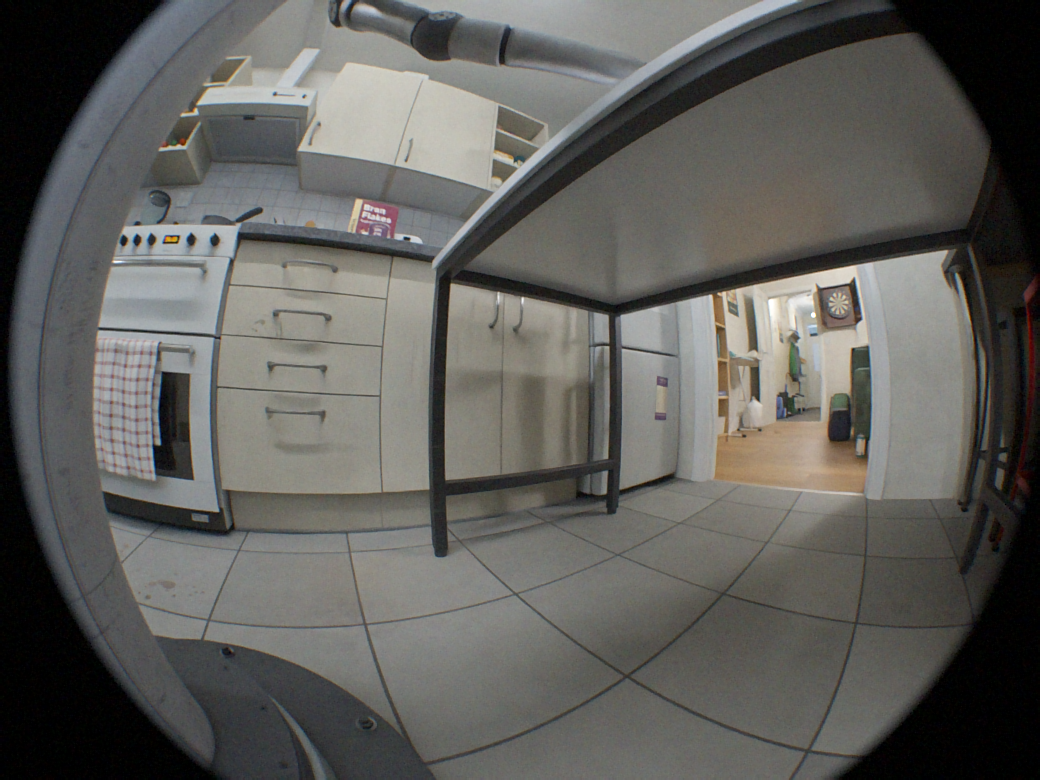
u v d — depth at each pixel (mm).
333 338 797
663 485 1444
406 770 113
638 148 364
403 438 890
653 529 928
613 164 407
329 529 783
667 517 1020
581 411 1266
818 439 2128
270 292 694
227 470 588
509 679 330
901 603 175
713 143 320
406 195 1394
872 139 171
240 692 94
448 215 1614
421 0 812
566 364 1239
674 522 965
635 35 1058
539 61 309
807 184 333
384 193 1351
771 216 458
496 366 1075
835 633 232
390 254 898
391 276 898
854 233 405
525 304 1155
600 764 153
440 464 779
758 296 3855
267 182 1061
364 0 245
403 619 460
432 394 784
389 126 1126
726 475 1493
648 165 398
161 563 288
